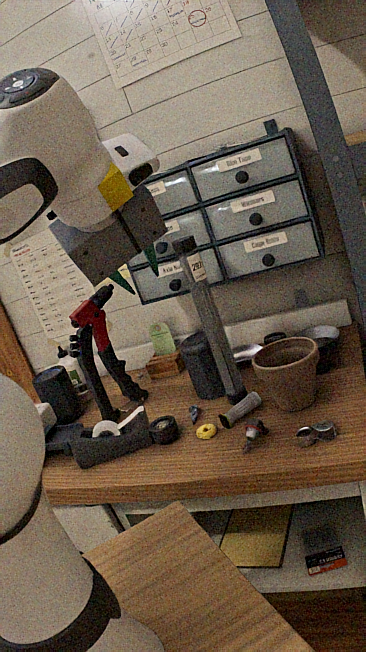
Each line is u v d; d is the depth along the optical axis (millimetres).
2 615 312
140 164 486
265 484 661
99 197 470
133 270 950
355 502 971
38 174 394
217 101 899
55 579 331
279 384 742
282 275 1021
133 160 487
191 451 774
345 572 808
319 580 815
